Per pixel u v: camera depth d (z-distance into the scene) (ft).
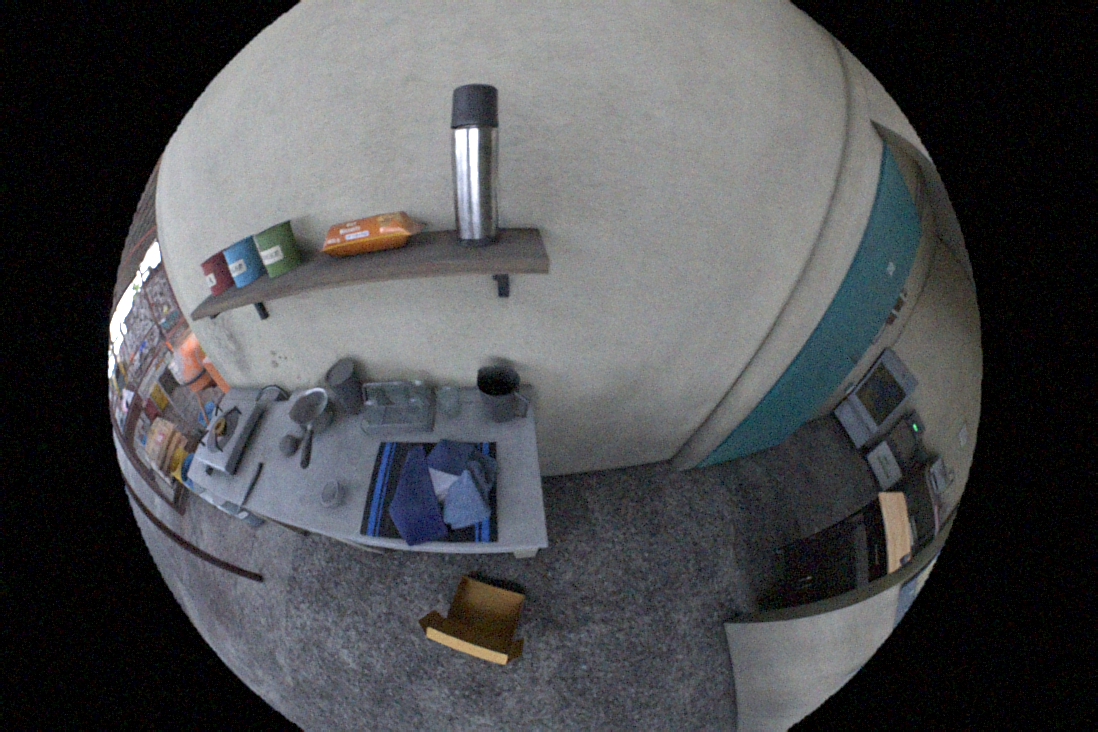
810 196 1.416
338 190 1.221
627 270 1.991
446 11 0.516
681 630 2.599
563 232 1.729
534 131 1.220
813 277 1.917
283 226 1.003
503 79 0.956
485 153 0.985
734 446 4.407
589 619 2.900
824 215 1.527
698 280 2.101
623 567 3.548
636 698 1.740
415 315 2.050
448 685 1.850
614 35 0.739
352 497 1.696
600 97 1.074
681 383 3.181
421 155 1.218
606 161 1.385
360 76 0.712
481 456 2.130
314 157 0.995
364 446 2.067
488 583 3.268
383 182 1.279
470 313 2.118
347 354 2.217
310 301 1.742
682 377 3.092
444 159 1.268
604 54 0.852
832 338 2.404
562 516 4.229
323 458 1.888
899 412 3.507
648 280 2.072
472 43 0.744
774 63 0.579
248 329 1.727
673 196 1.563
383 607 2.627
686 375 3.075
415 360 2.397
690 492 4.568
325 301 1.781
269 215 1.130
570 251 1.838
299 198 1.150
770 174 1.350
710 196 1.549
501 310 2.138
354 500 1.682
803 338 2.388
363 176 1.211
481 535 1.654
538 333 2.355
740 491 4.496
